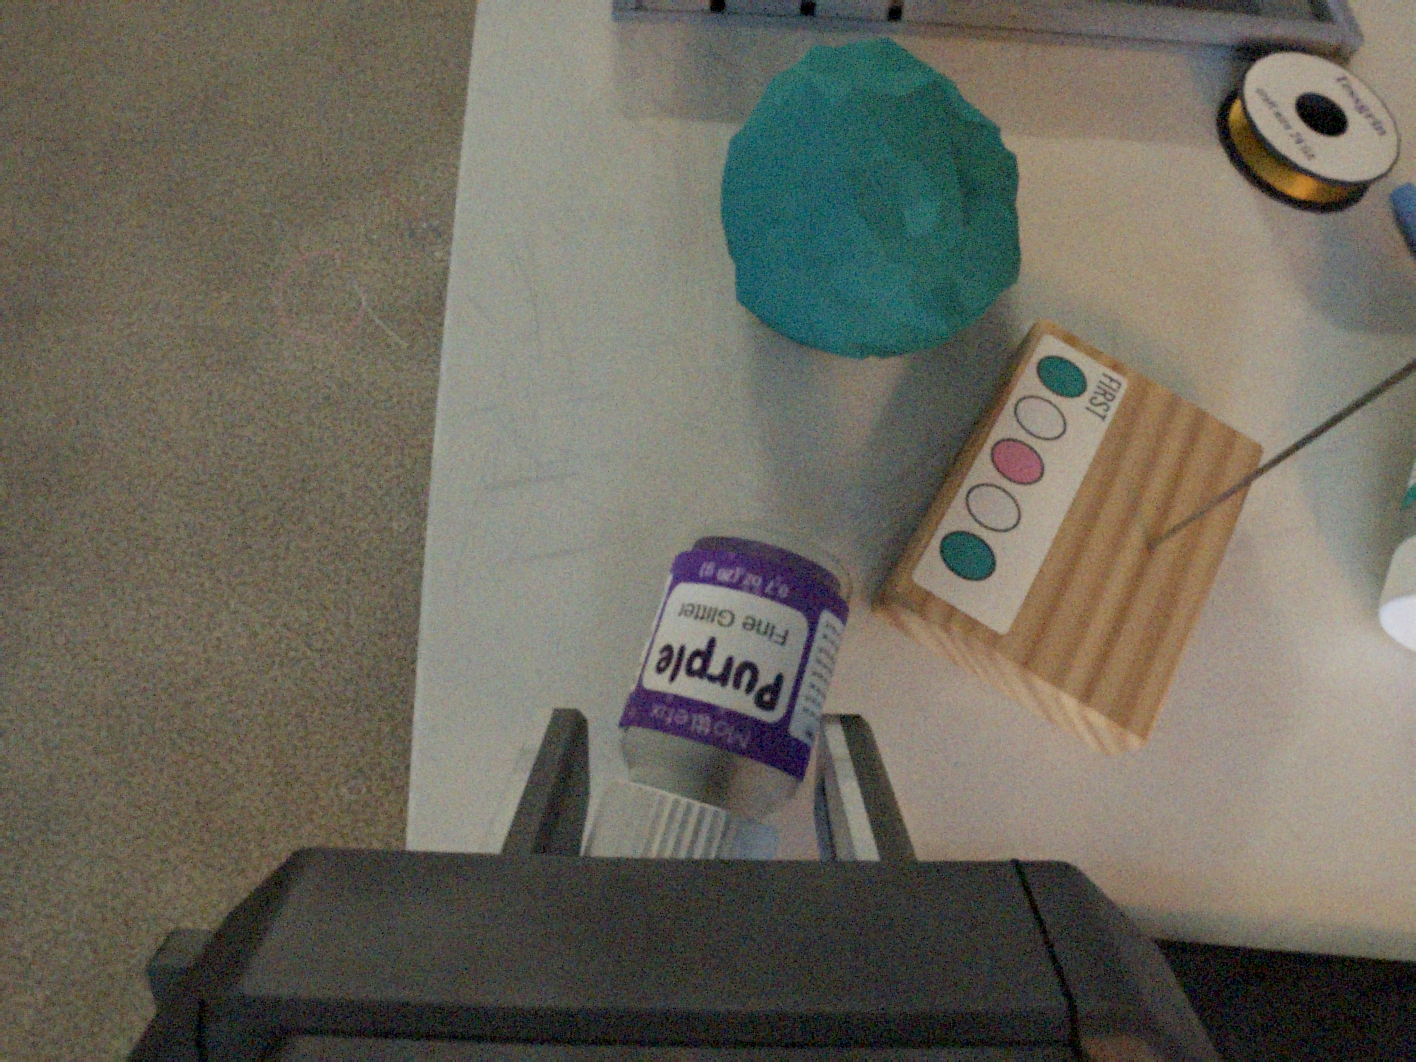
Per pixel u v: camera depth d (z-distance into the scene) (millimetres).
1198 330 240
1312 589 216
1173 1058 90
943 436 221
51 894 823
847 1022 88
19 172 1101
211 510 972
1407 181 270
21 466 967
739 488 211
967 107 210
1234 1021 176
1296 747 202
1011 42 273
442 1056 85
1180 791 196
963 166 207
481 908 100
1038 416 206
